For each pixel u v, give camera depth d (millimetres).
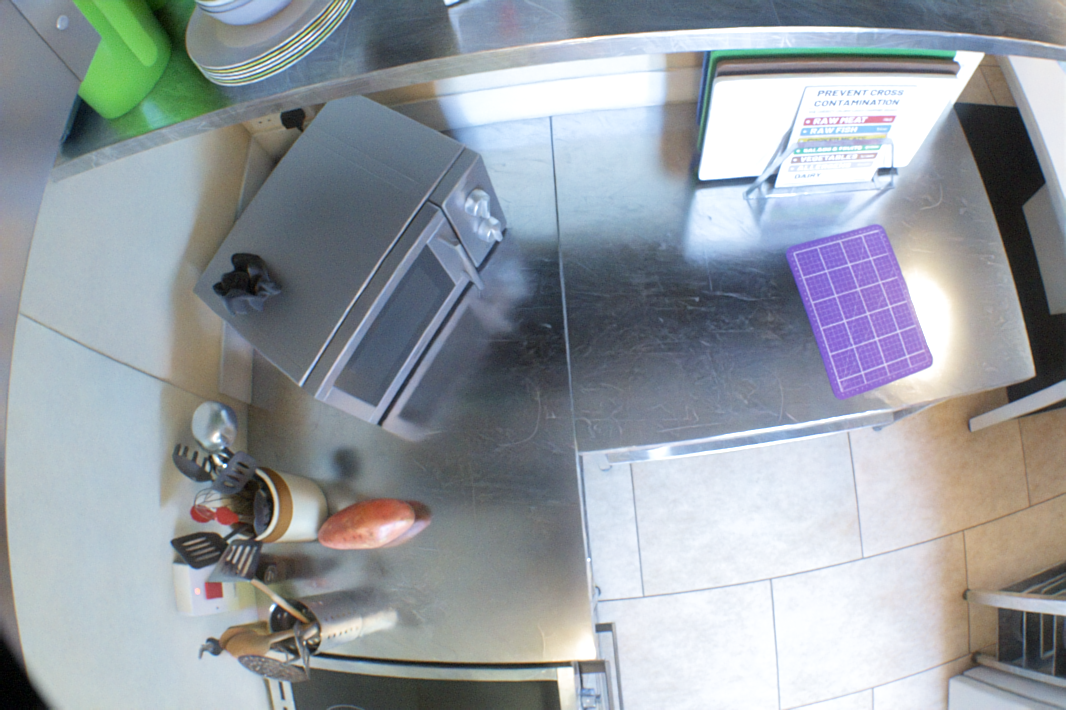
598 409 1077
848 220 1175
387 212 933
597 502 1871
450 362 1118
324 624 818
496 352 1121
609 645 1708
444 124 1280
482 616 957
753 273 1148
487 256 1186
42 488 506
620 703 1392
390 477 1049
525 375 1104
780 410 1058
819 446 1889
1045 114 1360
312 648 813
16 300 160
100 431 656
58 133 186
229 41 540
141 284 808
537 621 952
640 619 1734
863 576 1727
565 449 1055
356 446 1070
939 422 1881
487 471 1047
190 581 743
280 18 543
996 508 1754
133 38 472
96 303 688
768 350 1096
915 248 1148
